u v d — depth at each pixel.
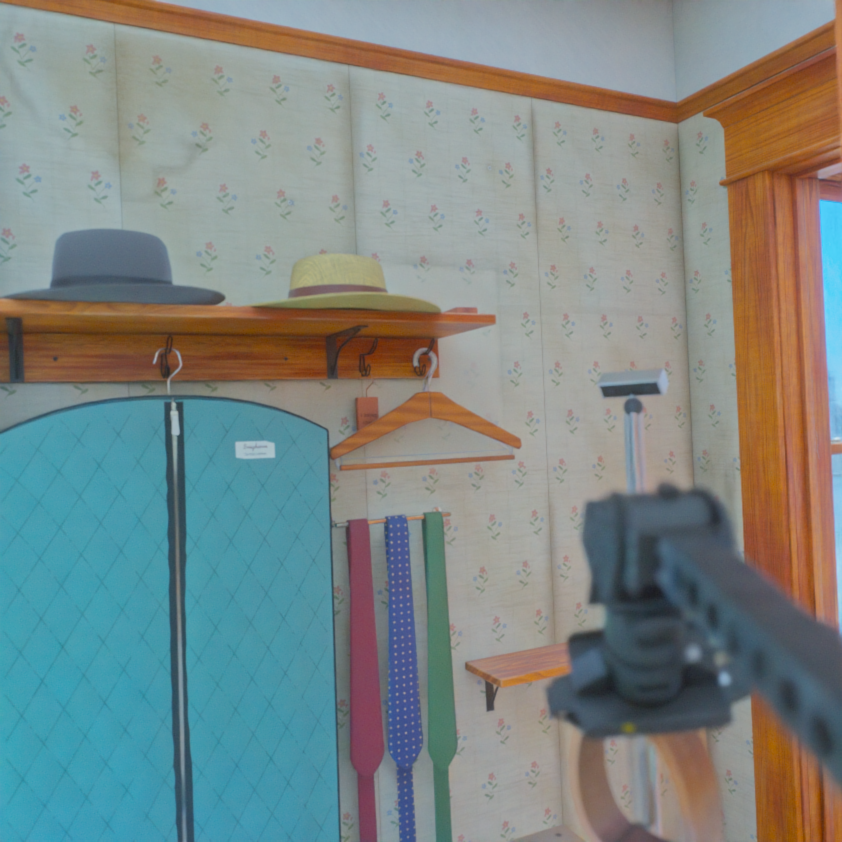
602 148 1.935
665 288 2.014
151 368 1.431
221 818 1.359
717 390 1.960
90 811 1.268
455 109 1.753
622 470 1.936
